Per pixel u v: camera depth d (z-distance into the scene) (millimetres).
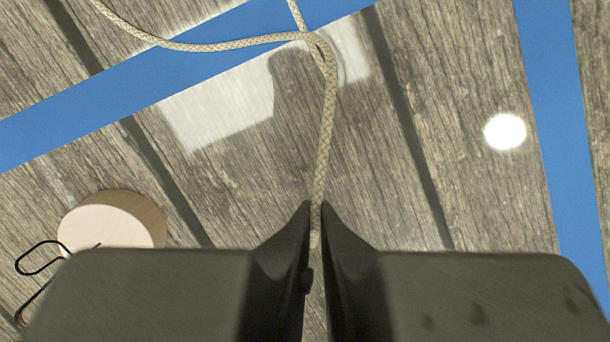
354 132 219
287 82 208
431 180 231
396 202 237
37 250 251
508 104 213
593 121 216
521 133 219
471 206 238
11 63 204
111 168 228
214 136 220
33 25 197
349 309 63
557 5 192
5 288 263
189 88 209
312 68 205
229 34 198
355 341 57
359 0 192
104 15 195
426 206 238
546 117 215
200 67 205
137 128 218
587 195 235
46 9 194
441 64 204
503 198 236
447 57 203
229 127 218
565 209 238
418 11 194
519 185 232
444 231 245
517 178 230
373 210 239
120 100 212
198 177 230
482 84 208
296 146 222
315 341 282
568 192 234
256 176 230
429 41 200
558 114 215
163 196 235
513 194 235
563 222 242
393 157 225
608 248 250
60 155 225
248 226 244
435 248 250
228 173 229
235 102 212
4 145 222
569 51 201
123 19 196
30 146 222
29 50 202
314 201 135
